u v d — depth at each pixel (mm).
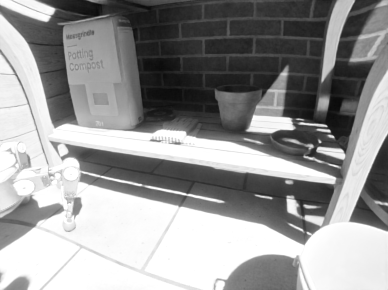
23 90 795
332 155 567
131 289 482
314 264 407
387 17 688
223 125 781
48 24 862
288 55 820
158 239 640
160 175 977
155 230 674
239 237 637
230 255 578
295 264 322
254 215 722
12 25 643
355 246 400
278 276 502
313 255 395
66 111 1025
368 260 402
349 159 438
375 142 397
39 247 601
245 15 812
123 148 654
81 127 853
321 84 765
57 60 923
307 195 804
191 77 994
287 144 627
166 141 676
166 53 988
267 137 700
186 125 770
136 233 662
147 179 946
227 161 558
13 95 768
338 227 390
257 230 659
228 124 753
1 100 742
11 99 764
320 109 803
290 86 865
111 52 684
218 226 682
